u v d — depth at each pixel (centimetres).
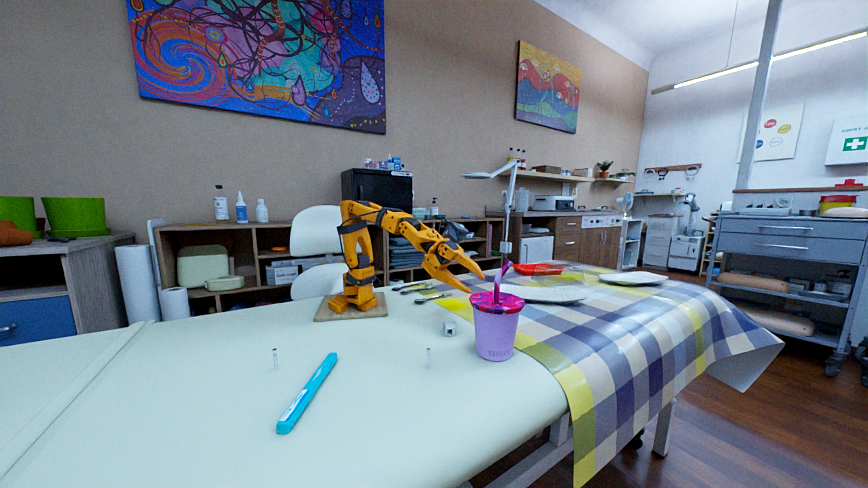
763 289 169.8
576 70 326.7
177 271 150.0
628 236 418.8
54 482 24.4
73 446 28.1
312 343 49.7
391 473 27.2
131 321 127.2
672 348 60.5
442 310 66.0
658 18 326.8
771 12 187.2
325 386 37.9
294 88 177.7
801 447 104.8
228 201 170.9
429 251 47.7
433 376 40.3
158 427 30.6
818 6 295.0
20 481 24.4
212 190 166.0
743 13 316.2
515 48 276.2
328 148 197.2
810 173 309.4
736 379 88.0
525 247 254.4
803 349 178.3
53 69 128.3
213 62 155.1
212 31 153.0
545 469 76.6
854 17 278.6
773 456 101.0
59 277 116.1
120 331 53.7
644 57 406.3
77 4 129.3
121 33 137.9
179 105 153.0
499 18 260.5
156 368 41.7
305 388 35.6
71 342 49.2
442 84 238.4
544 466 76.0
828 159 290.4
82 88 133.8
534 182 320.2
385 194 192.1
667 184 418.9
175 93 148.7
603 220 321.4
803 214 175.3
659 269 408.0
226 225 144.9
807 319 170.6
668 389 59.4
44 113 128.8
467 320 60.1
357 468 26.8
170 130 152.5
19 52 122.6
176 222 159.4
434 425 32.0
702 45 372.5
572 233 291.1
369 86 202.4
